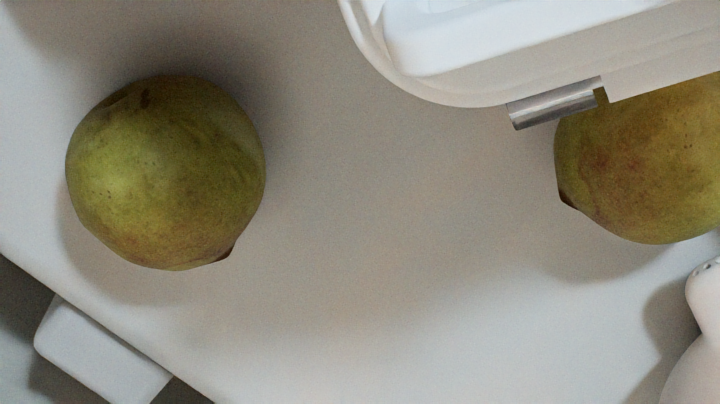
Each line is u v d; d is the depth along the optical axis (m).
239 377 0.478
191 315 0.468
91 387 0.501
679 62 0.234
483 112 0.427
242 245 0.455
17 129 0.443
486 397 0.473
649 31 0.219
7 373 0.586
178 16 0.421
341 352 0.470
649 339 0.458
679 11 0.217
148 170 0.386
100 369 0.496
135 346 0.480
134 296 0.467
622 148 0.374
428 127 0.431
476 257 0.449
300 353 0.471
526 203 0.439
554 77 0.229
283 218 0.449
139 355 0.493
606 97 0.379
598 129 0.378
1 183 0.452
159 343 0.475
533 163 0.433
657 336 0.457
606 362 0.463
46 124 0.441
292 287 0.460
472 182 0.438
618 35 0.220
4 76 0.435
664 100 0.371
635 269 0.447
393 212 0.445
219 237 0.401
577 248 0.445
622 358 0.462
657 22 0.218
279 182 0.443
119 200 0.389
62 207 0.454
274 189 0.445
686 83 0.372
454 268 0.452
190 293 0.464
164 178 0.386
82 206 0.399
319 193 0.444
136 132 0.387
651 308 0.453
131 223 0.392
